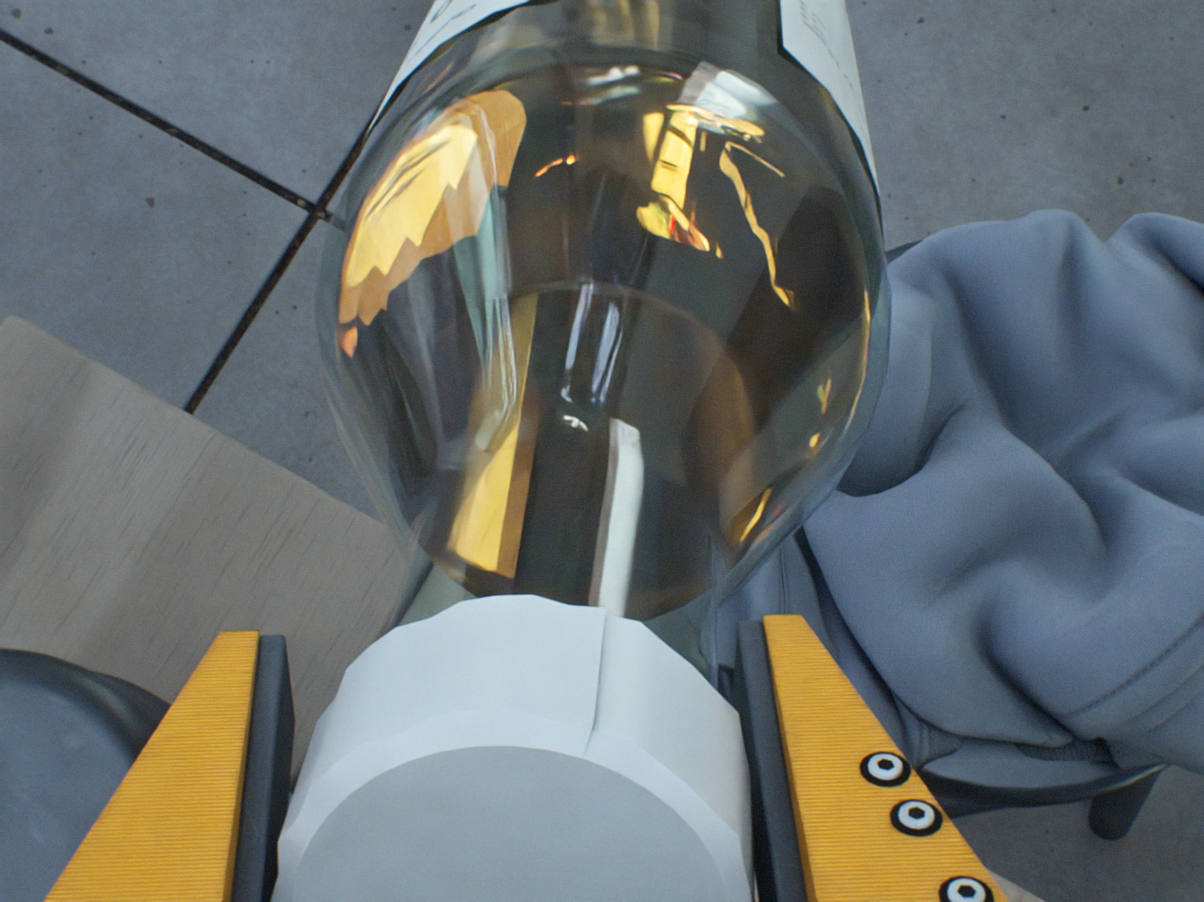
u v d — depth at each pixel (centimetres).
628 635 14.7
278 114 145.8
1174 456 88.7
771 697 15.7
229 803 14.6
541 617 14.6
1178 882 136.1
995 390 93.4
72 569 63.5
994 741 92.7
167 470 64.3
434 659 14.3
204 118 145.5
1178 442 88.5
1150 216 93.1
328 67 146.8
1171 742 87.3
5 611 63.1
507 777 13.6
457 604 14.9
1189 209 147.0
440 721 13.6
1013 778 92.3
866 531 87.7
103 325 141.8
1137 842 136.6
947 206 146.3
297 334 142.2
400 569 63.9
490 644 14.3
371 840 13.9
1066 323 92.0
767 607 89.7
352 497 139.7
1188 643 85.0
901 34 149.2
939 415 91.1
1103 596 87.7
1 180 143.9
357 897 14.1
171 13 147.3
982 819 136.5
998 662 88.7
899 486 88.1
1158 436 89.3
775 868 14.5
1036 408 92.5
